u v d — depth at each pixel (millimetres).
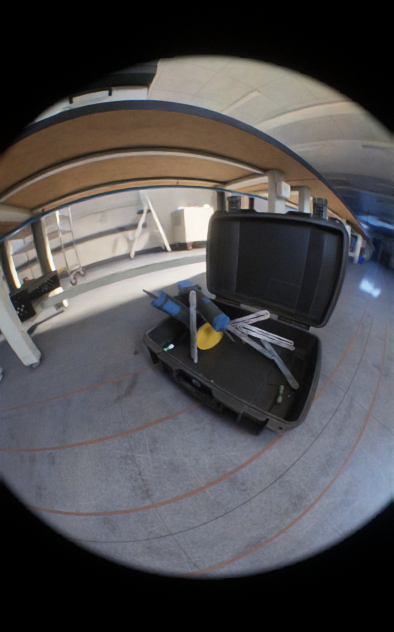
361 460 123
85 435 236
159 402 350
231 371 424
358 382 311
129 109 96
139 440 258
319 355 342
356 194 2659
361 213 4394
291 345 478
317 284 396
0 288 208
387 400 211
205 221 2287
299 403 281
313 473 155
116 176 493
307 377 342
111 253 2392
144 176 599
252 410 247
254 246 488
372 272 1894
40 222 468
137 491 152
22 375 330
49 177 211
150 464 212
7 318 252
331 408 276
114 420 292
